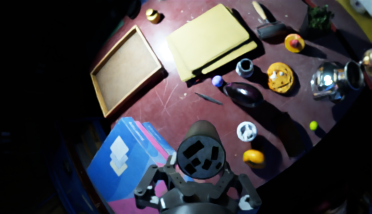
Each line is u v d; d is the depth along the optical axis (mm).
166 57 542
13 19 949
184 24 531
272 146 415
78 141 1261
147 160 346
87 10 2023
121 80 592
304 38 391
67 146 754
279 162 402
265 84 436
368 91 405
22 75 1105
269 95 430
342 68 235
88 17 1964
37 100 1249
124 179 366
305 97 392
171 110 520
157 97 540
